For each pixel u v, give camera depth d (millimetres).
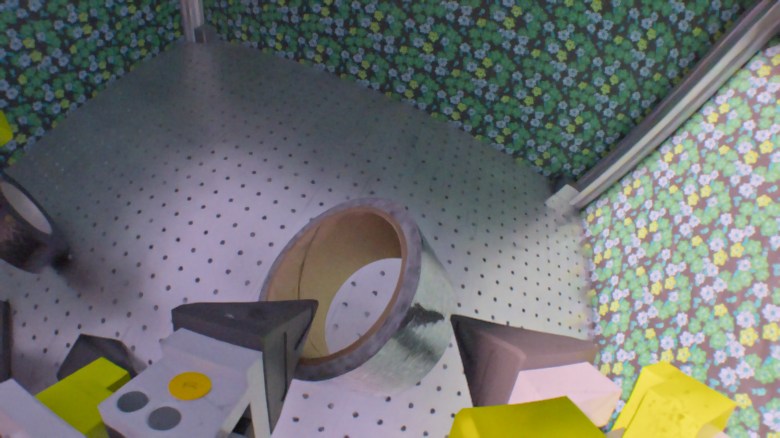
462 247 343
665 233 258
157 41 377
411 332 87
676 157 265
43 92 193
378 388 96
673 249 236
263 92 405
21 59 140
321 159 358
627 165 364
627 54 264
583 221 461
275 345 56
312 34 426
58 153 221
